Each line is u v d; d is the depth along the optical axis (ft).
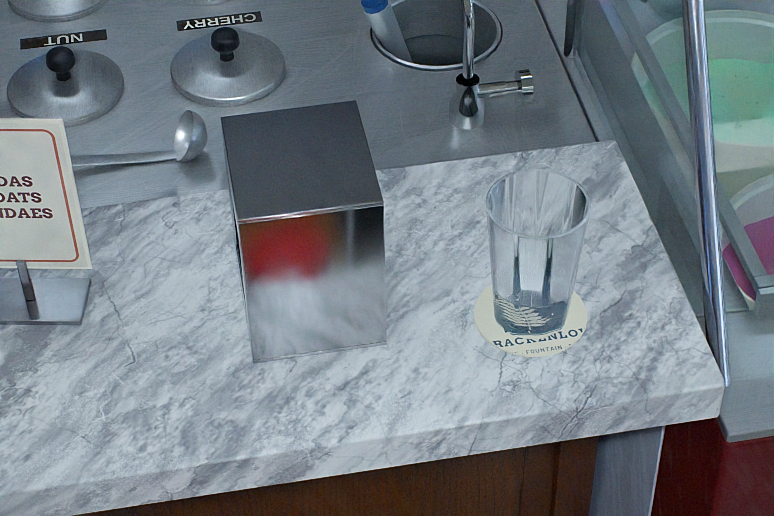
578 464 5.385
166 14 5.225
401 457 3.885
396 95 4.891
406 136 4.745
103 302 4.162
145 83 4.955
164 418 3.869
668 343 4.024
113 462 3.771
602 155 4.565
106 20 5.205
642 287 4.172
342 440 3.811
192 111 4.630
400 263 4.252
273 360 3.998
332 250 3.773
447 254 4.275
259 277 3.791
